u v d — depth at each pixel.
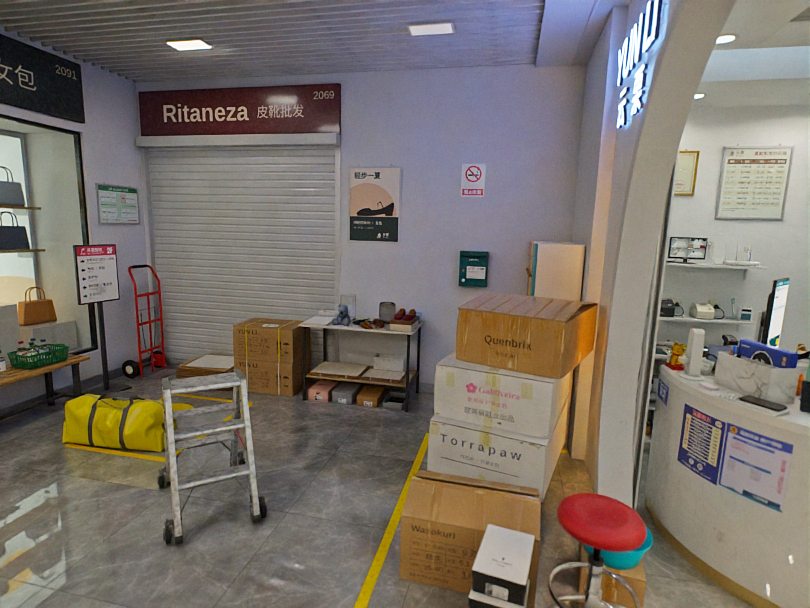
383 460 3.363
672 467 2.502
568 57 3.839
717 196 3.582
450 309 4.593
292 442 3.602
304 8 3.152
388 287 4.698
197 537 2.488
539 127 4.156
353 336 4.865
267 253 4.927
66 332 4.605
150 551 2.373
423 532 2.161
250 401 4.408
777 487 1.999
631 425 2.620
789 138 3.427
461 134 4.312
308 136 4.513
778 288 2.398
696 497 2.328
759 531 2.066
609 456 2.627
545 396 2.506
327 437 3.703
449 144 4.350
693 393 2.347
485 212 4.374
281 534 2.530
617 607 2.099
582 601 2.127
